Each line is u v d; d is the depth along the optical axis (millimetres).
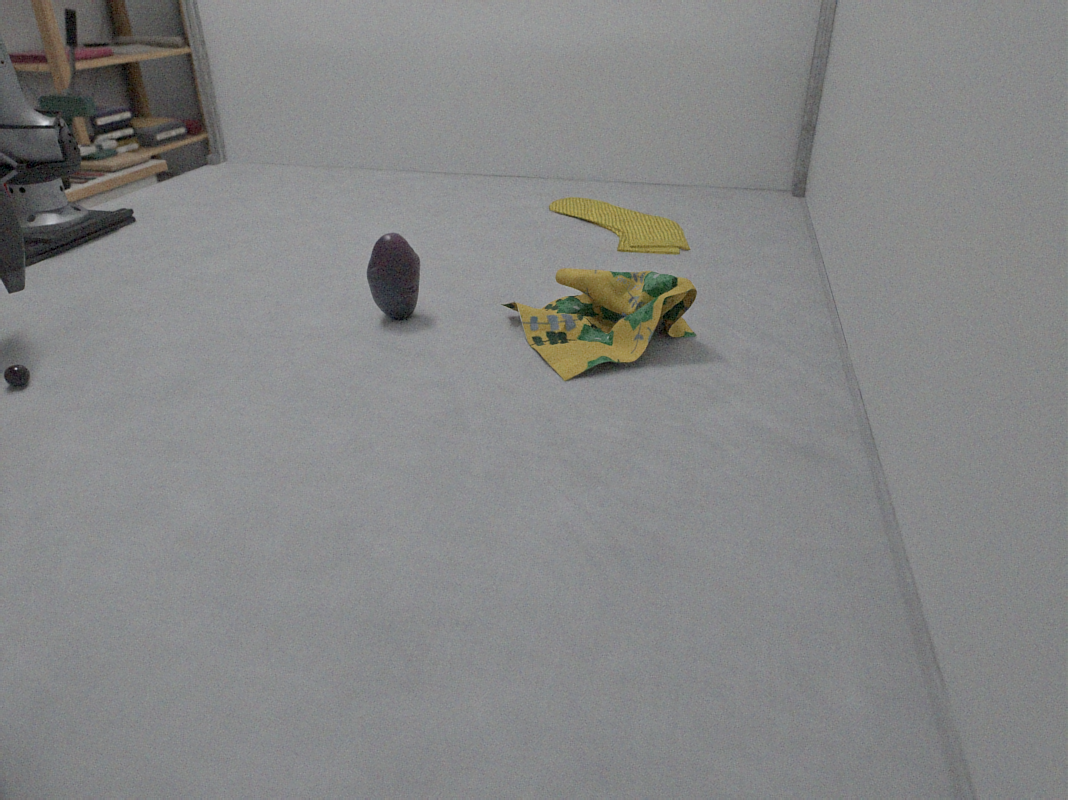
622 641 428
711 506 535
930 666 412
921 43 601
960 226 457
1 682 405
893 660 415
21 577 476
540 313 780
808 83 1211
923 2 609
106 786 353
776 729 378
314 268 969
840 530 512
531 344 765
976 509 383
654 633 433
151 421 640
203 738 375
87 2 2740
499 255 1010
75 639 431
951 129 497
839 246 872
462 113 1366
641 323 732
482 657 419
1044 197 345
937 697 394
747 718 384
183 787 353
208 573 478
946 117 511
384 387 691
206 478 568
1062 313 315
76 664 416
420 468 578
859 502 539
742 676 407
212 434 622
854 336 731
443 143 1400
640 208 1206
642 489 553
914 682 403
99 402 669
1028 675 309
